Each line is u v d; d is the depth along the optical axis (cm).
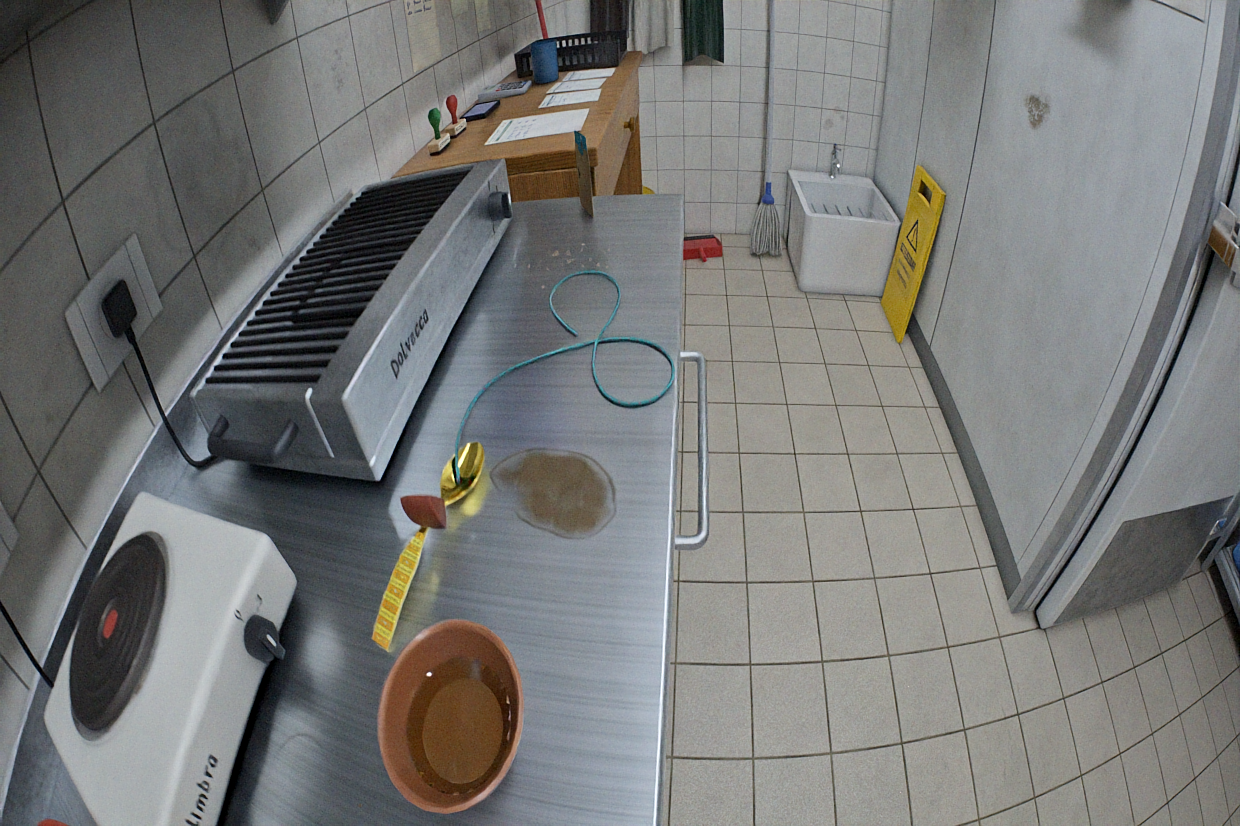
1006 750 88.4
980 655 106.6
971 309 143.2
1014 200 112.3
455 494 35.3
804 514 144.0
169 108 31.6
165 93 30.4
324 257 48.6
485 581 31.1
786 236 248.0
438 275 44.5
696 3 193.9
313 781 21.3
